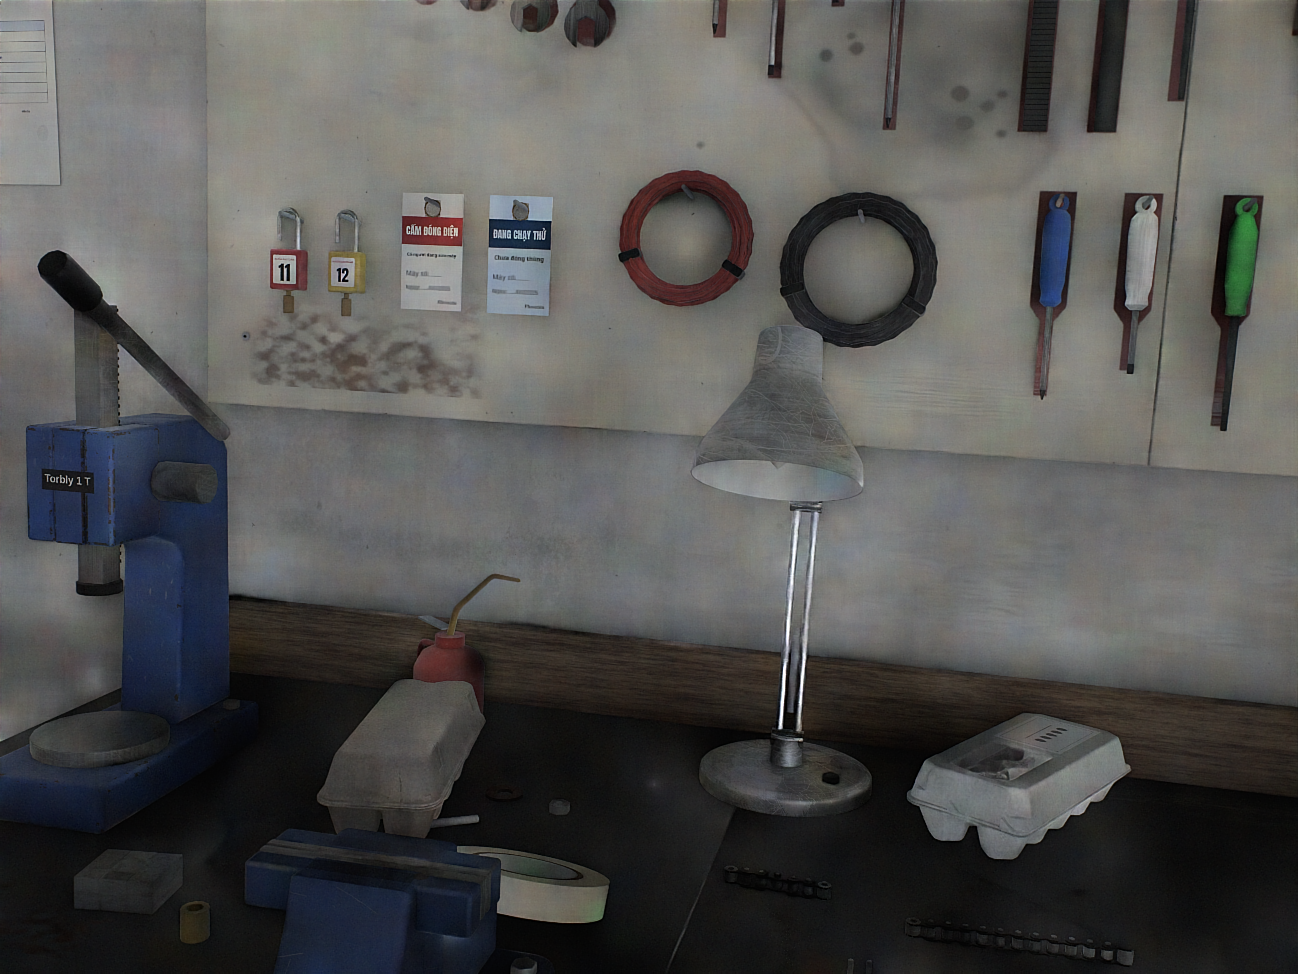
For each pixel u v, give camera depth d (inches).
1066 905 40.48
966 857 43.70
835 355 52.70
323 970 28.49
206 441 48.68
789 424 37.44
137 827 43.04
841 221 51.97
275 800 45.79
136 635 48.40
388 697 47.97
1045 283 49.33
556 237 54.67
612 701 56.77
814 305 51.45
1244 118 48.26
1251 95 48.11
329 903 28.84
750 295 53.15
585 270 54.57
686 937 37.21
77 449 42.77
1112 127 48.28
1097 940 38.29
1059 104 49.61
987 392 51.55
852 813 47.06
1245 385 49.41
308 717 54.84
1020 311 50.88
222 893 38.63
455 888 28.82
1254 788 51.22
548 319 55.20
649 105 53.09
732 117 52.40
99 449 42.58
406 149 55.65
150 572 48.09
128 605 48.39
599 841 43.55
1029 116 48.87
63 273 37.14
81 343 43.45
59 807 42.36
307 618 59.58
